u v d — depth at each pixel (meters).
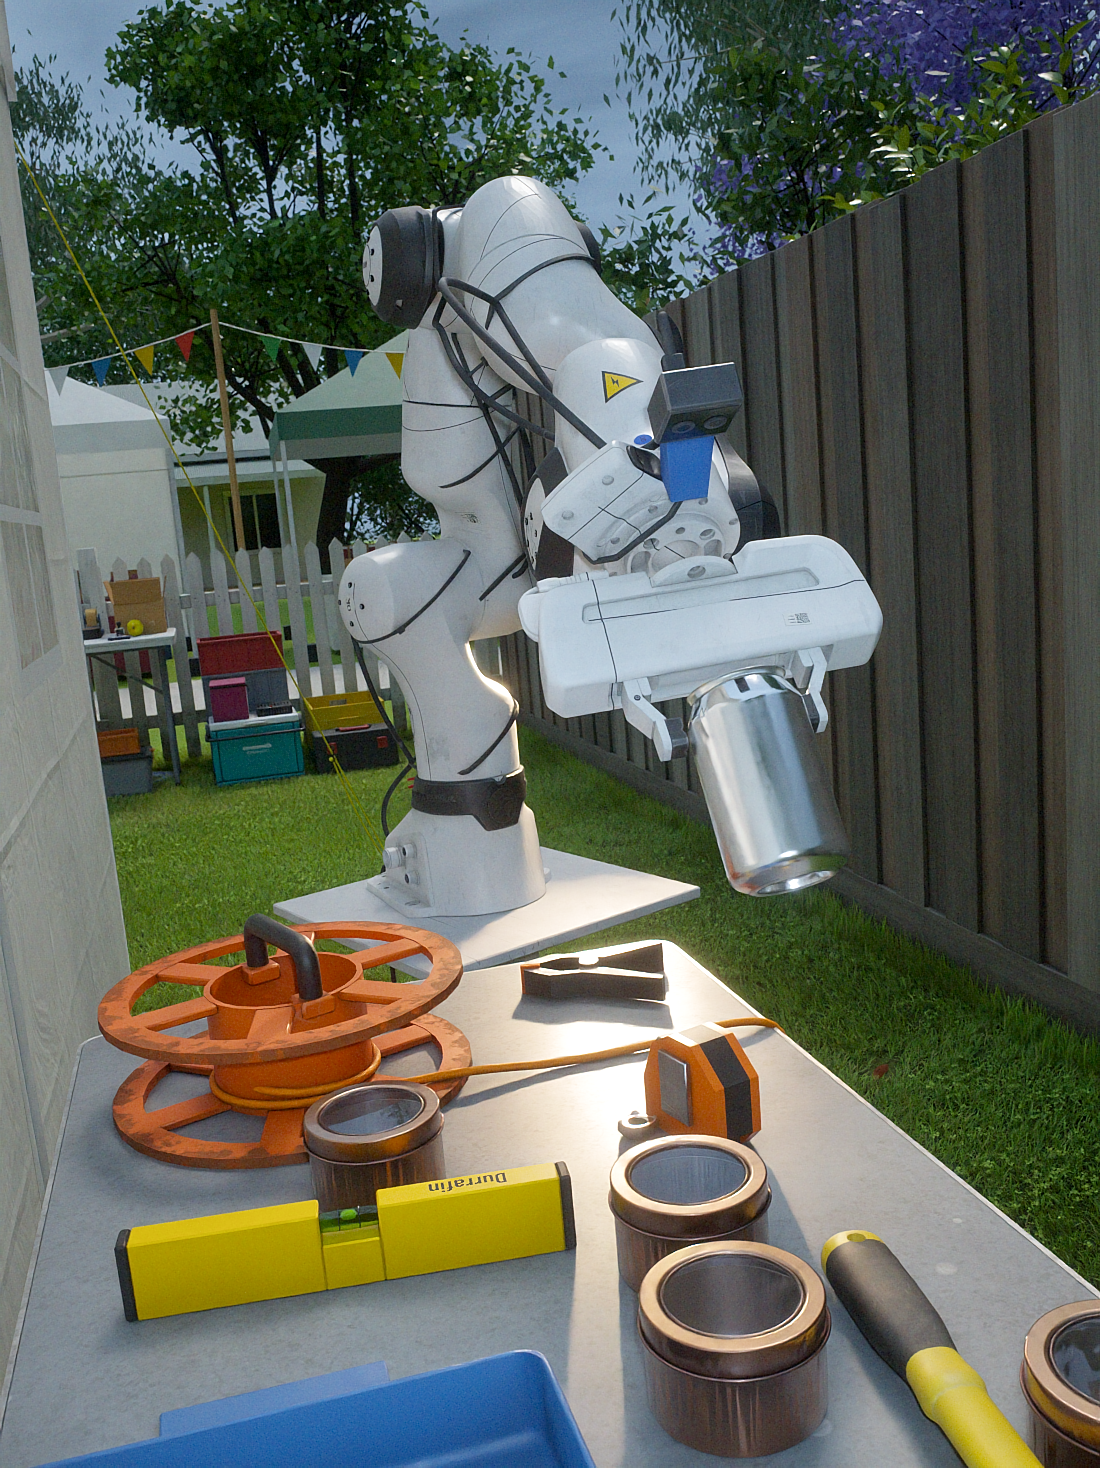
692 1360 0.502
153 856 4.592
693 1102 0.748
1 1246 1.199
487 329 0.991
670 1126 0.774
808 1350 0.506
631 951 1.038
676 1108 0.757
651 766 4.689
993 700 2.581
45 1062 1.577
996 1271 0.612
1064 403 2.239
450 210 1.114
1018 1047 2.459
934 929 2.886
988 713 2.604
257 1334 0.612
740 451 3.570
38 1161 1.462
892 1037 2.560
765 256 3.271
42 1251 0.701
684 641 0.723
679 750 0.700
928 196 2.550
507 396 1.255
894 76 7.205
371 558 1.249
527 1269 0.648
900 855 2.995
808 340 3.109
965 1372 0.502
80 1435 0.549
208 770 6.289
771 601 0.741
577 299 0.970
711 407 0.667
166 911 3.832
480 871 1.328
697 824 4.224
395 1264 0.647
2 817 1.509
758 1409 0.500
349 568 1.264
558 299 0.965
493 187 1.034
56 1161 0.807
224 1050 0.768
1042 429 2.325
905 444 2.752
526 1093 0.848
